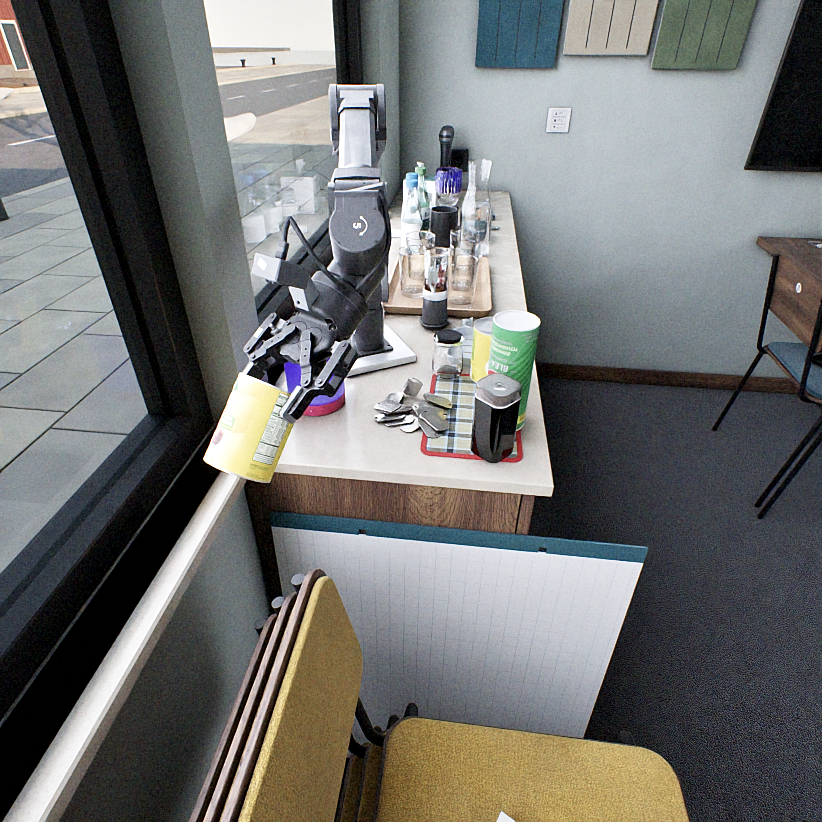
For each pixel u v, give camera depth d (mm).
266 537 879
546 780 728
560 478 2058
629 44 1863
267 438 560
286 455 787
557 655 930
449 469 762
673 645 1487
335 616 619
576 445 2228
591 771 737
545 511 1912
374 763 787
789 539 1808
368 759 793
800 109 1882
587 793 715
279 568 904
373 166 667
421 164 1826
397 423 846
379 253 564
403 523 819
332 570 890
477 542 816
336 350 565
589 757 751
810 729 1305
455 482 753
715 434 2294
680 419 2386
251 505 840
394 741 768
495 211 1943
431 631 939
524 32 1881
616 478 2059
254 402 554
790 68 1821
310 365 568
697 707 1348
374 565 871
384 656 994
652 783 725
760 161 1987
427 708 1065
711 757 1253
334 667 602
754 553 1757
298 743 499
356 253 542
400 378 970
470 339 1099
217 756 527
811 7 1726
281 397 561
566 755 753
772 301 1899
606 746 763
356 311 598
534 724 1047
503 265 1468
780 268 1822
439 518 804
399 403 876
